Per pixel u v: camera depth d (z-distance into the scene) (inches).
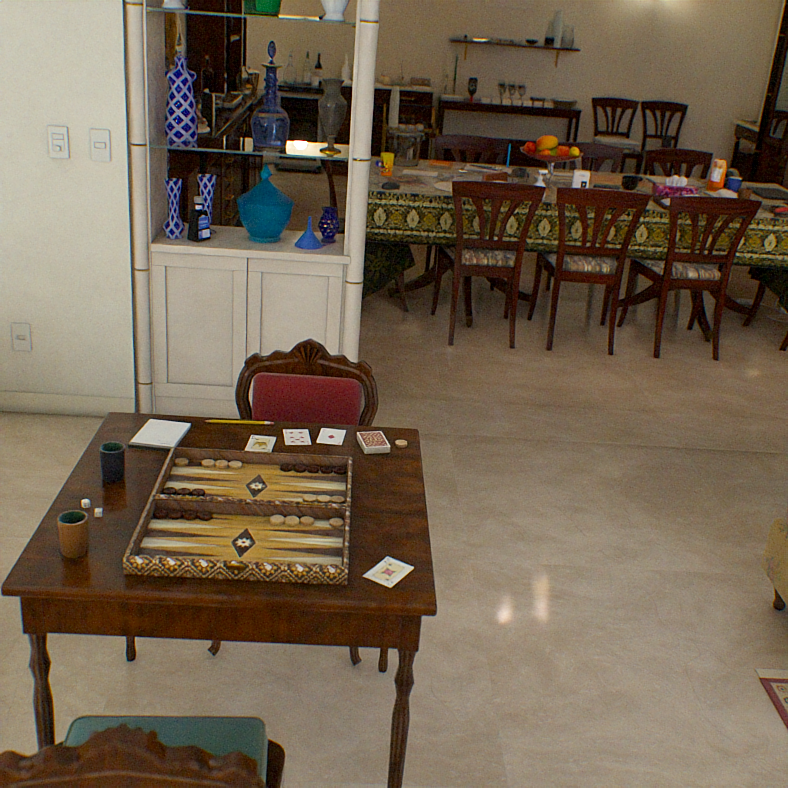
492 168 245.83
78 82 146.13
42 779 53.63
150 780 54.31
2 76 145.57
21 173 151.06
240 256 156.96
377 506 84.82
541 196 202.08
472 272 210.22
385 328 220.28
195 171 205.07
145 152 150.84
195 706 102.38
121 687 104.26
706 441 175.03
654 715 106.22
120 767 53.53
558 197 202.24
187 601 70.90
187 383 166.22
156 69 153.06
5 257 156.04
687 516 148.56
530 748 100.18
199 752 54.69
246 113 277.02
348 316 161.25
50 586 70.53
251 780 54.87
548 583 128.76
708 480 160.50
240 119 264.36
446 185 222.57
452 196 201.58
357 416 115.22
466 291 231.16
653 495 154.16
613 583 129.88
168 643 111.65
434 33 390.37
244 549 76.31
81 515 74.79
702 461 167.12
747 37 393.47
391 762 78.76
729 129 407.20
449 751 98.96
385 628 73.44
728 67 397.73
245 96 293.49
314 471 88.90
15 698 101.56
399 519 83.01
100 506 81.46
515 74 397.01
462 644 115.38
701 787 96.85
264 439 95.41
